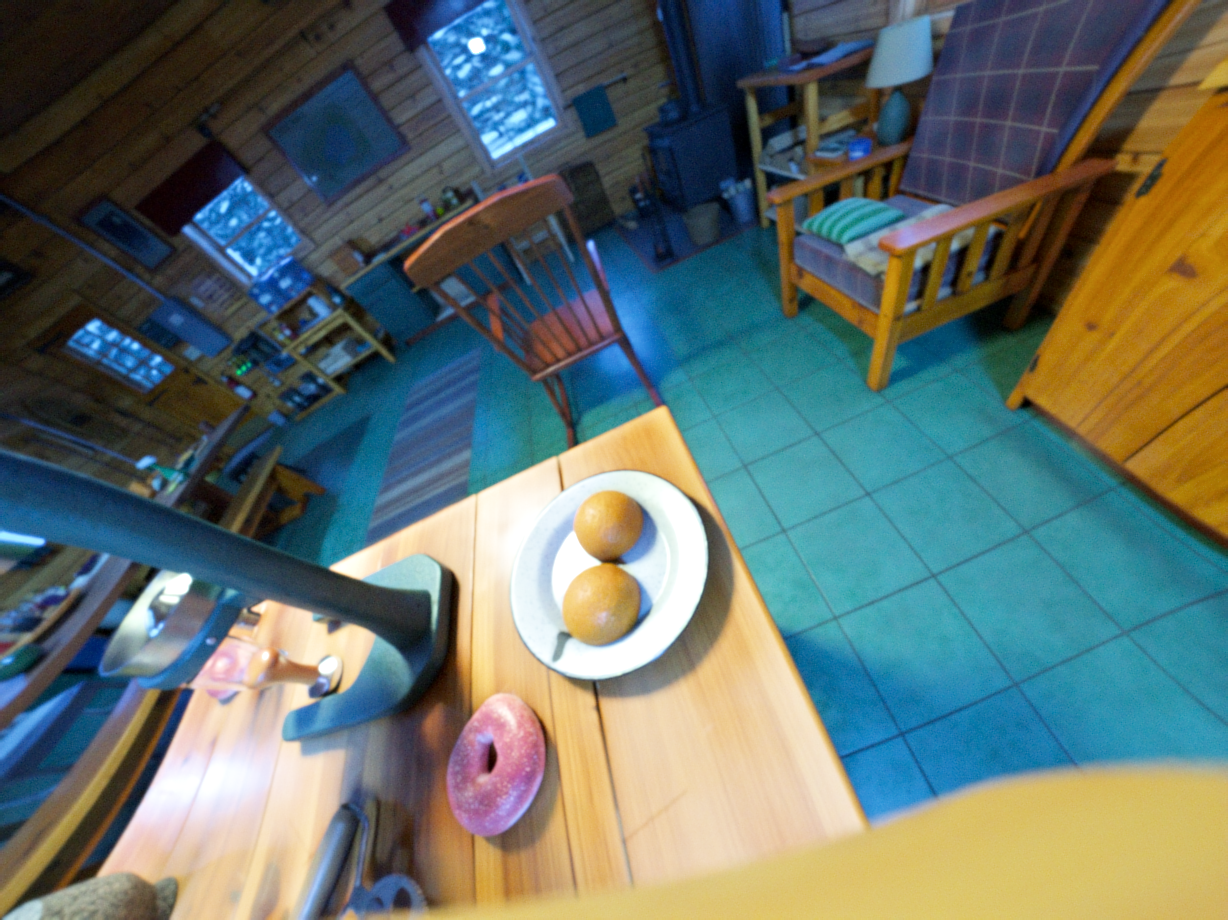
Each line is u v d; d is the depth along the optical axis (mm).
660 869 200
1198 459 662
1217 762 577
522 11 2326
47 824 1051
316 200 2864
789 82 1452
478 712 281
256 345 3435
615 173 3393
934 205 1309
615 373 2045
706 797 214
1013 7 813
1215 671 632
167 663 214
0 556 161
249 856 289
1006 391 1160
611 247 3249
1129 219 611
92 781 1095
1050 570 846
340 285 3113
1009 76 861
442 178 3049
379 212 3096
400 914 226
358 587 302
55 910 250
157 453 3781
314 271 3277
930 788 715
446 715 308
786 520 1207
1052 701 710
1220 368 583
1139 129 822
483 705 284
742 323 1896
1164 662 666
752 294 2018
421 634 339
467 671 327
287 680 337
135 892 273
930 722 783
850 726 838
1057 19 753
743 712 235
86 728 2105
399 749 304
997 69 880
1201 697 621
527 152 3066
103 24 1831
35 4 1669
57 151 2191
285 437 3820
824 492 1212
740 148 2793
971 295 1107
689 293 2266
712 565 303
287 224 2905
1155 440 724
